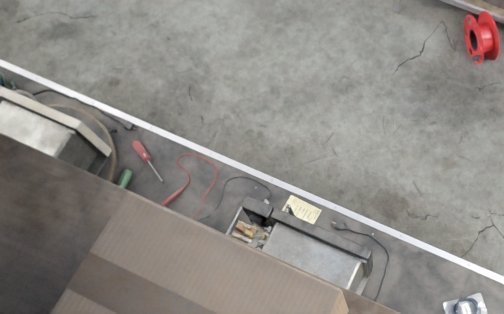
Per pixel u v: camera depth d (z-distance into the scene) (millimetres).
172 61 3480
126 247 681
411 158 3281
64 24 3562
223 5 3608
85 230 854
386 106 3386
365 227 2209
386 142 3313
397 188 3224
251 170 2282
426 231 3145
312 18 3578
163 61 3480
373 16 3584
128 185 2261
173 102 3392
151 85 3428
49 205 867
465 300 2093
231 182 2266
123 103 3389
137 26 3558
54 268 836
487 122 3354
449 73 3456
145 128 2340
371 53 3500
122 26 3558
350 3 3614
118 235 686
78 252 844
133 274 671
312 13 3590
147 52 3499
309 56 3492
